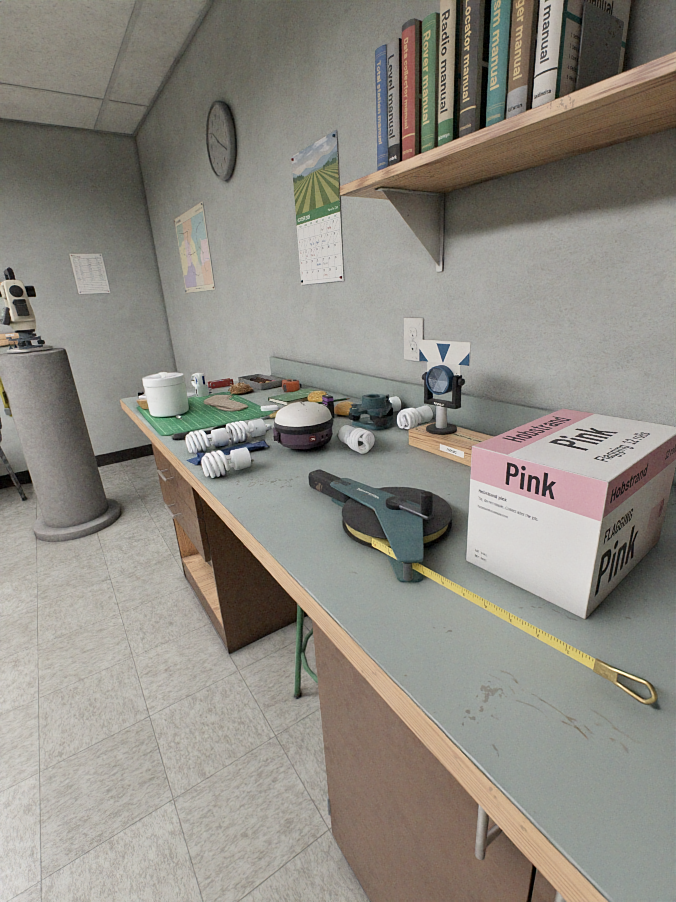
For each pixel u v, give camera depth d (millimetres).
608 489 437
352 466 960
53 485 2463
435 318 1200
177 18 1910
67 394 2420
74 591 2059
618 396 854
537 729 372
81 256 3218
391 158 912
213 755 1281
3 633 1813
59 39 2008
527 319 976
